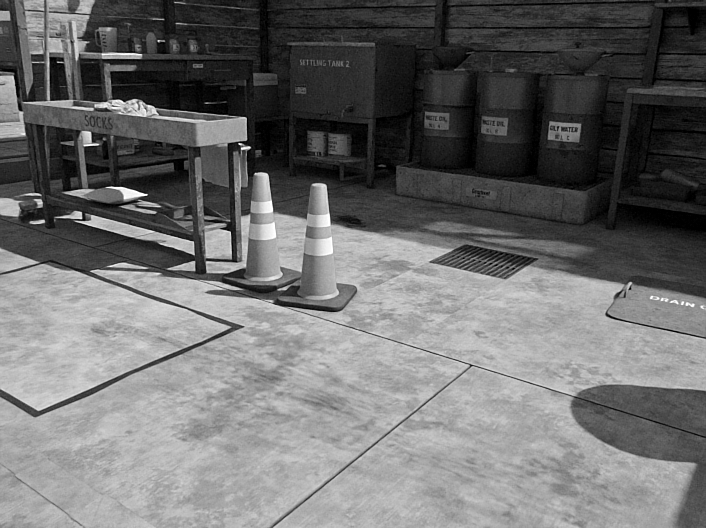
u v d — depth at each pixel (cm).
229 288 270.8
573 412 182.5
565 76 382.0
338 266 301.7
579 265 311.1
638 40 408.9
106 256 308.6
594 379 201.3
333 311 248.4
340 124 557.9
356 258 314.0
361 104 461.3
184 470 153.6
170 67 428.3
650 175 401.6
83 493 144.7
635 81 415.6
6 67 958.6
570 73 437.7
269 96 531.0
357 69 456.2
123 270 289.8
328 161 493.9
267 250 272.7
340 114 473.9
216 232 353.0
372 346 220.6
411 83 490.6
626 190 394.0
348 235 353.0
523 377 201.6
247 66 480.8
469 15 468.8
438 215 401.2
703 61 391.2
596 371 206.5
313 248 251.5
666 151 414.8
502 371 205.1
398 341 224.7
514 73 401.5
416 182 442.8
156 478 150.5
